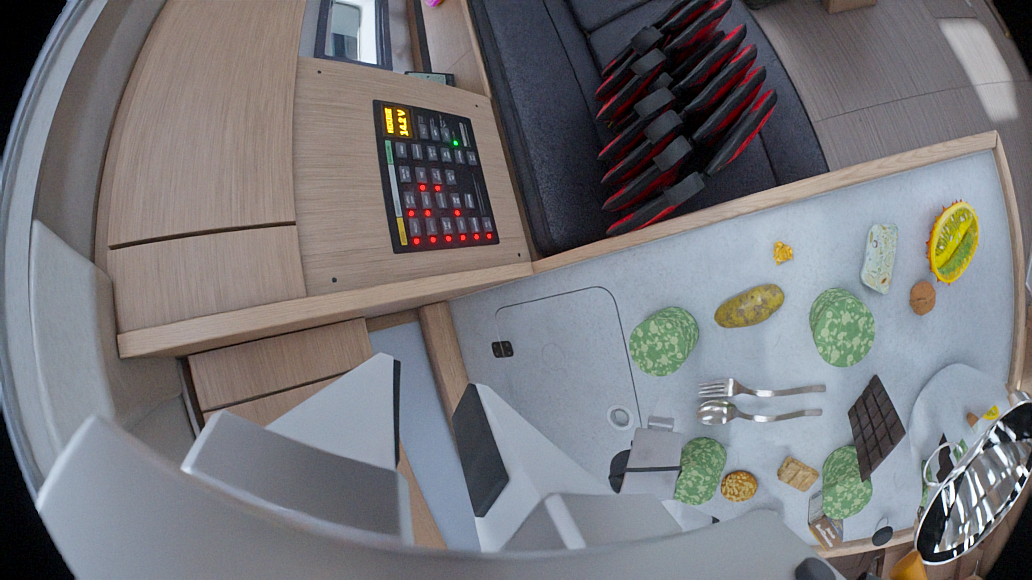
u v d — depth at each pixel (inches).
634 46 14.90
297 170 13.58
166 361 10.53
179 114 8.07
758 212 14.61
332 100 15.32
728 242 15.97
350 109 16.17
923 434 6.56
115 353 5.19
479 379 30.80
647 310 19.61
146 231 7.15
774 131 25.20
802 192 12.37
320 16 27.98
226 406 14.27
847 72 27.04
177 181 8.33
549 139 25.98
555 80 28.91
